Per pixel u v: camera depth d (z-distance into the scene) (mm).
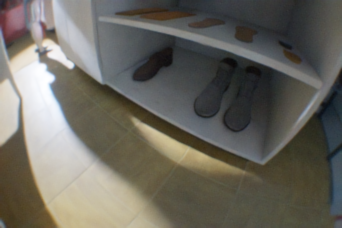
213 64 862
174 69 756
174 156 475
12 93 506
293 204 280
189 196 353
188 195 356
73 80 752
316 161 421
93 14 420
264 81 769
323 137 544
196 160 469
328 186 283
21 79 646
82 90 692
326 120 601
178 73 727
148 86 611
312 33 286
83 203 255
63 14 563
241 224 261
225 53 887
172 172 421
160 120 610
